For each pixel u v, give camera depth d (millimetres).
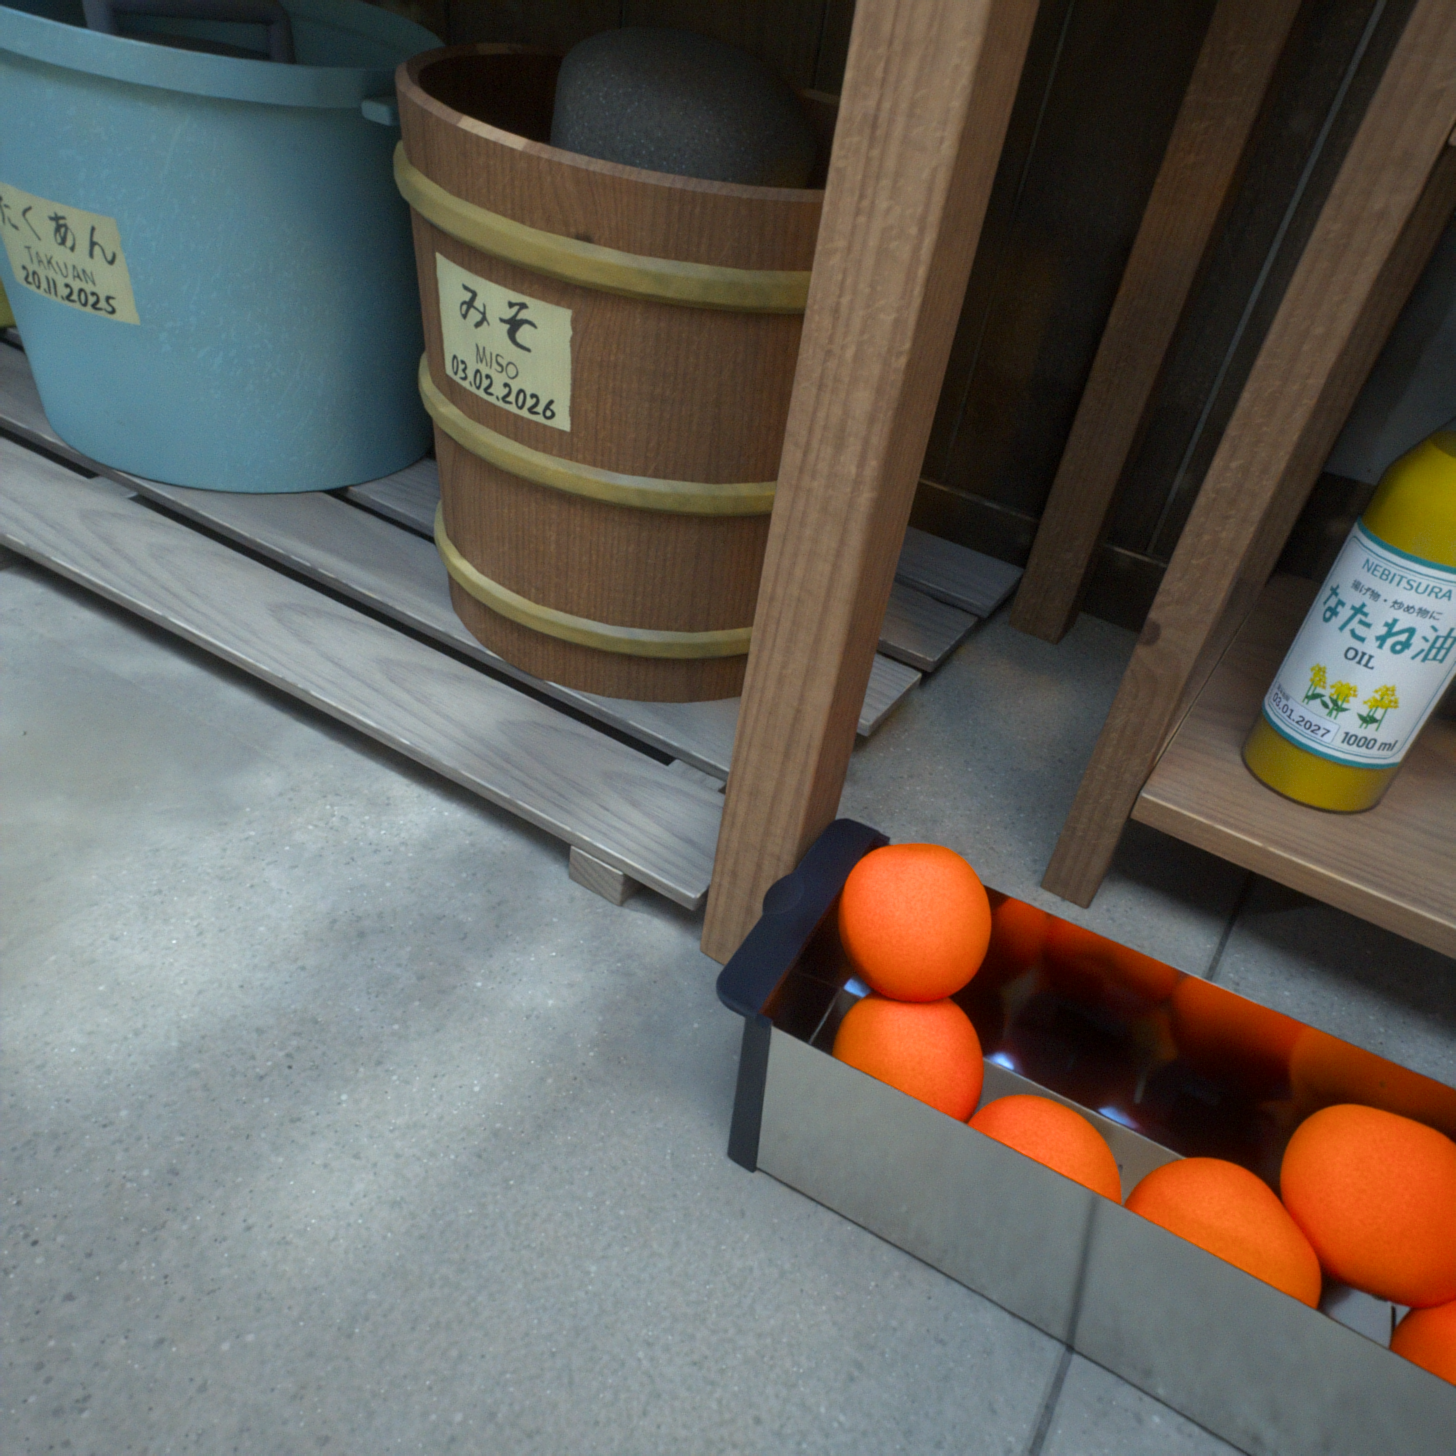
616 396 686
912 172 437
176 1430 478
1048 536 1006
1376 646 662
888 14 420
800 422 504
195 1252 528
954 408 1080
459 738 764
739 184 623
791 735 585
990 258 1008
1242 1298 472
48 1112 572
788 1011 581
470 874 724
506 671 847
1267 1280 511
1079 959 608
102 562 869
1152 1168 621
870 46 427
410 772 793
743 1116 564
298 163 854
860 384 482
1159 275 879
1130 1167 620
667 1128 602
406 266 961
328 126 854
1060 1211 495
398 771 792
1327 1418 486
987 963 633
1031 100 945
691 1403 504
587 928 701
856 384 483
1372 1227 516
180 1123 574
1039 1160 529
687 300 644
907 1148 521
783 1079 537
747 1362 519
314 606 863
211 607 844
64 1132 565
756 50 1037
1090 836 748
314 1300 518
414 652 834
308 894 695
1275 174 886
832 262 466
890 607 982
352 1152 571
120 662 845
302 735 808
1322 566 982
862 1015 586
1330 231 548
